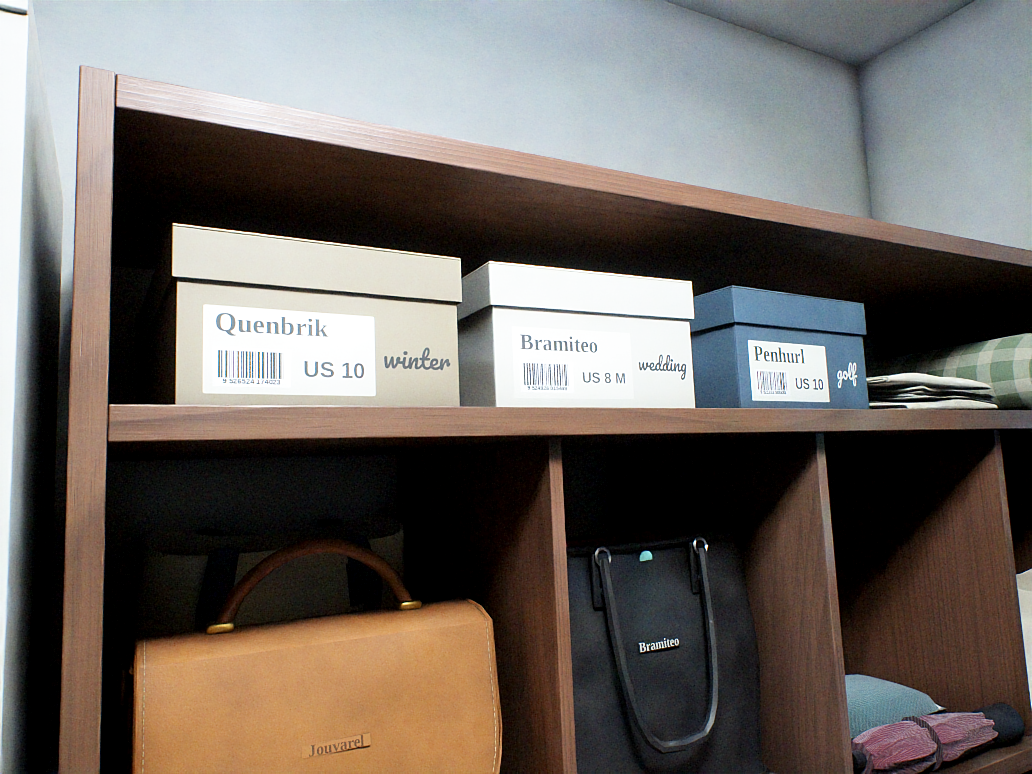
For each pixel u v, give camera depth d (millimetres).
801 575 733
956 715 794
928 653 929
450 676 587
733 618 755
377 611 617
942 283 986
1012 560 852
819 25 1286
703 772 708
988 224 1207
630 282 633
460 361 630
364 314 522
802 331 735
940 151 1280
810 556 724
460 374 629
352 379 512
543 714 576
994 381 968
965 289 1028
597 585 677
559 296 599
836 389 752
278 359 488
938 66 1286
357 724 547
